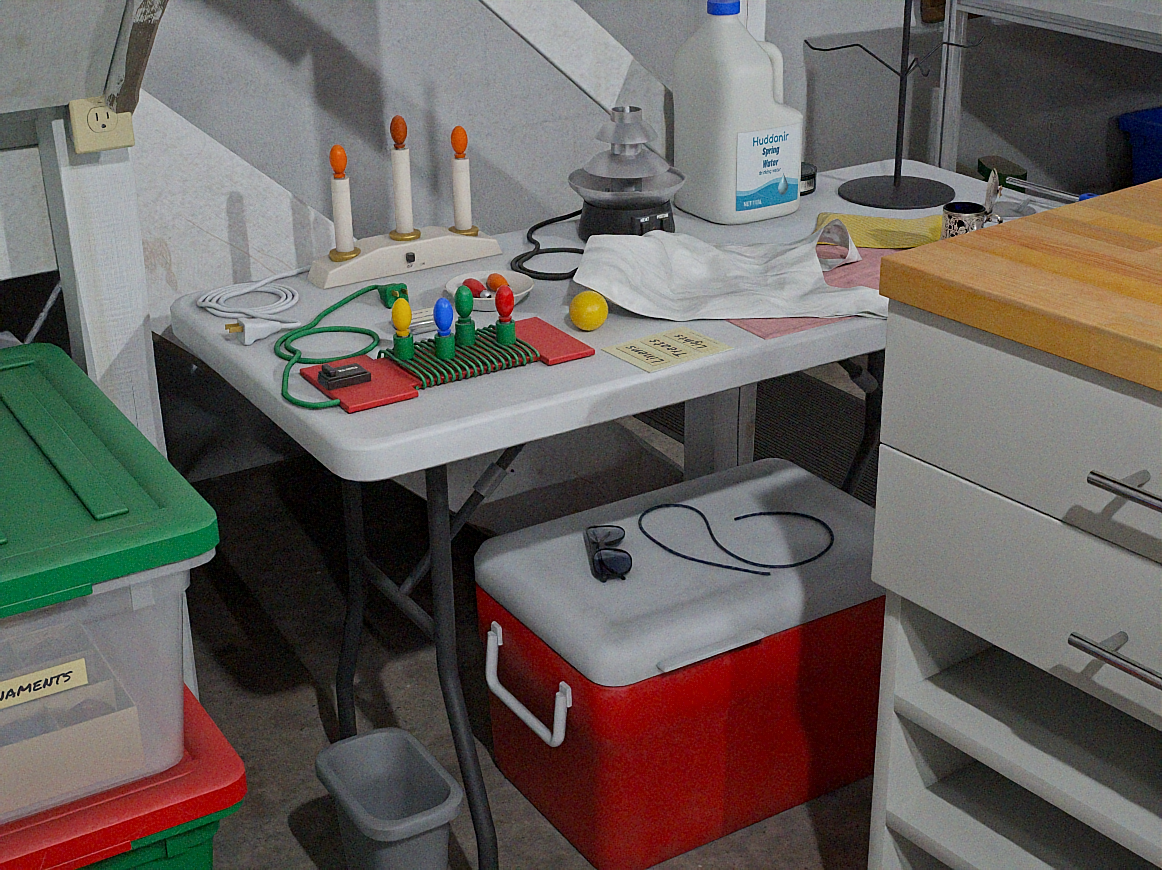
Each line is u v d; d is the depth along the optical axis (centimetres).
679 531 230.3
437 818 192.3
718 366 185.3
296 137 317.7
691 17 244.3
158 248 215.5
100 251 202.0
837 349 194.0
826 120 385.0
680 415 356.7
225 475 334.0
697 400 266.5
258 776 240.0
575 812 219.5
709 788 219.2
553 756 220.9
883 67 388.7
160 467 171.0
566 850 223.3
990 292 146.7
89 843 165.2
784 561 221.8
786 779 227.0
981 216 211.1
